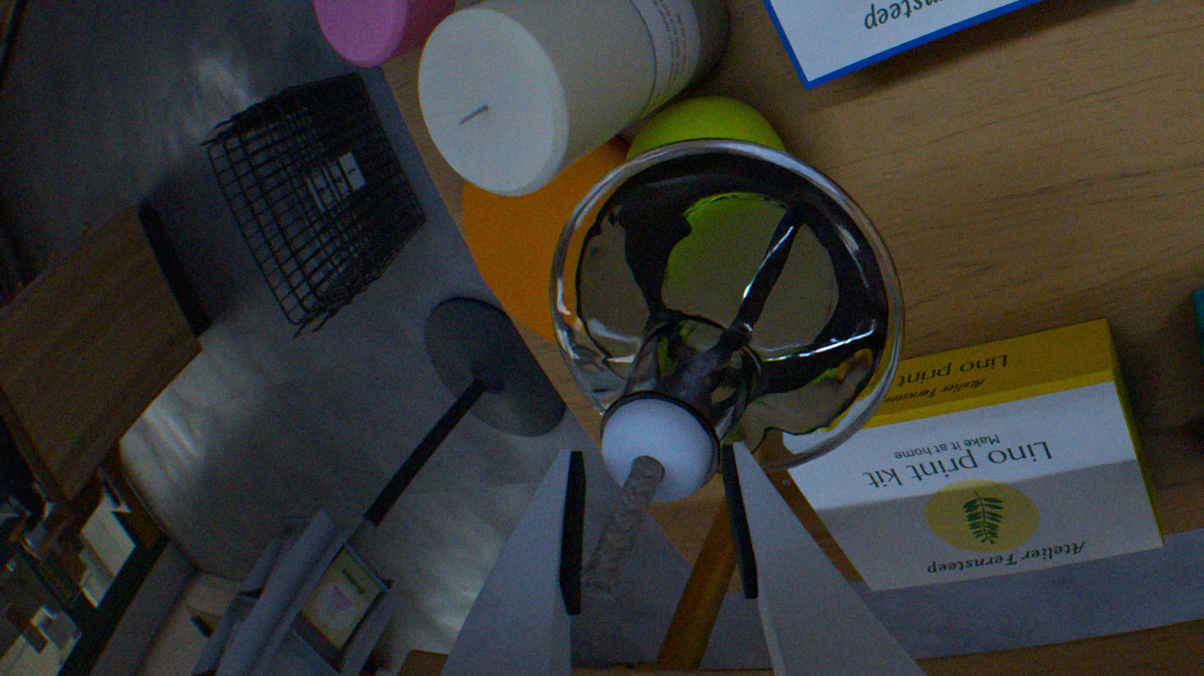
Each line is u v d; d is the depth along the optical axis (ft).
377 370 4.398
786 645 0.264
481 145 0.650
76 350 2.055
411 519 5.291
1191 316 1.362
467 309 4.123
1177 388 1.444
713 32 0.987
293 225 3.710
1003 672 0.651
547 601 0.241
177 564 6.153
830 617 0.287
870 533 1.374
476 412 4.566
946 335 1.349
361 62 0.694
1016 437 1.265
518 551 0.259
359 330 4.203
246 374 4.352
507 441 4.790
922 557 1.417
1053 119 1.163
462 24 0.581
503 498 5.116
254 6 2.887
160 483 5.344
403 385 4.481
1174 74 1.139
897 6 0.894
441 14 0.762
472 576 5.710
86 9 2.181
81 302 2.193
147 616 4.733
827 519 1.350
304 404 4.550
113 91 2.699
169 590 5.656
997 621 6.023
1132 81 1.141
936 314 1.325
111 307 2.613
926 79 1.116
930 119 1.148
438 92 0.613
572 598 0.265
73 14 2.106
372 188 3.362
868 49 0.918
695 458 0.366
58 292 1.879
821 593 0.299
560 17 0.660
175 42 2.774
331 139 3.014
